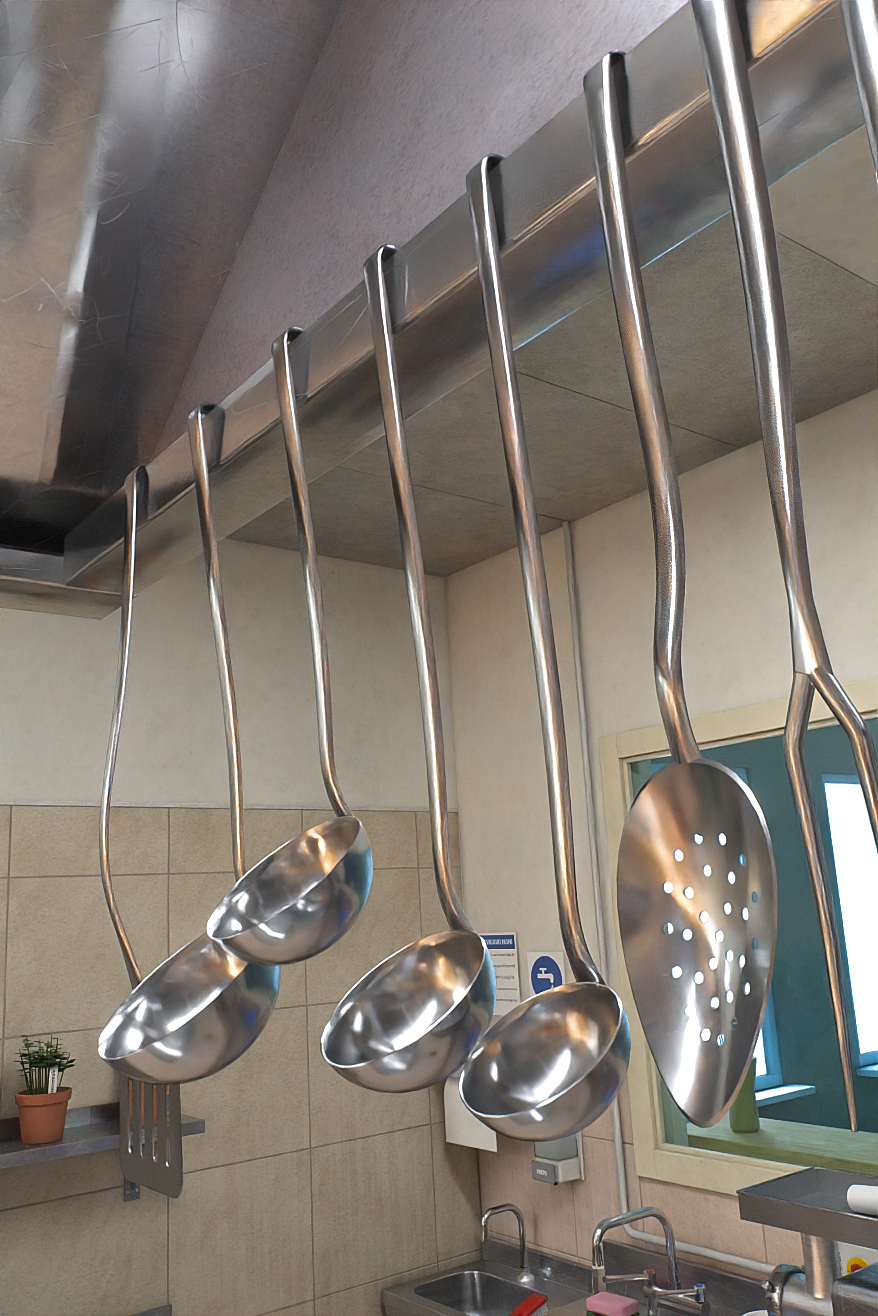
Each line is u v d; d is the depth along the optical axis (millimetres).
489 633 3483
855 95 379
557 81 529
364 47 682
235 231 790
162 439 882
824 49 358
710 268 1956
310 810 3180
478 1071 403
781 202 1785
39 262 752
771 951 319
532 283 483
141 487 757
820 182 1740
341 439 631
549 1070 409
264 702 3172
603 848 3003
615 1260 2792
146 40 682
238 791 632
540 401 2436
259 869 566
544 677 425
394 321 520
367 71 676
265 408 618
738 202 358
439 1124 3220
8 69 664
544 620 427
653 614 2940
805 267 1969
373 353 536
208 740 3038
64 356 806
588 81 413
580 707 3085
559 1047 412
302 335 591
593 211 435
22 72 668
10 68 664
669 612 366
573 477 2881
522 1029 416
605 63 407
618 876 372
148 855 2855
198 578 3126
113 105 701
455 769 3551
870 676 2418
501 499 3009
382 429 621
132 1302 2599
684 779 359
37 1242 2502
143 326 814
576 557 3199
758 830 333
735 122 360
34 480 869
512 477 441
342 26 707
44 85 678
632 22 491
